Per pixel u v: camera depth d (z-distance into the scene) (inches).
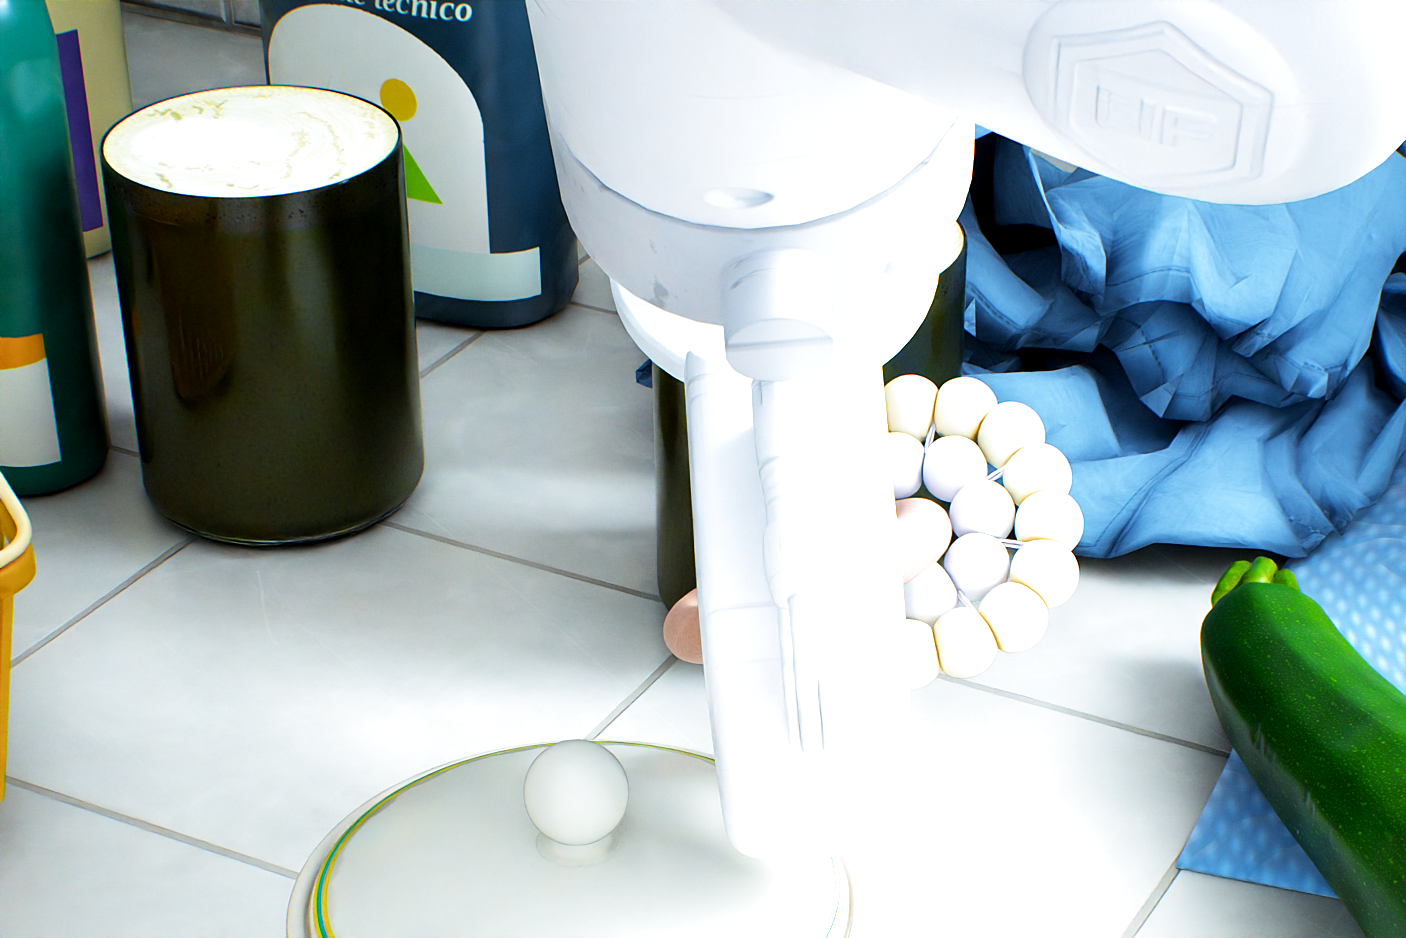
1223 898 27.01
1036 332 32.73
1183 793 28.45
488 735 29.32
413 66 35.46
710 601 20.37
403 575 32.00
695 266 19.97
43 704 29.81
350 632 30.99
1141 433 33.34
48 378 32.68
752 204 19.32
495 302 36.81
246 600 31.55
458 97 35.47
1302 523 32.14
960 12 16.52
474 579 31.92
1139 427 33.38
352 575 32.00
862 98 18.66
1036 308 32.49
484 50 35.14
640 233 19.93
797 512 19.83
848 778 21.24
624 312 21.91
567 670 30.35
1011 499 25.80
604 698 29.90
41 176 31.67
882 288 20.50
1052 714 29.64
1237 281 32.43
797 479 19.96
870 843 22.05
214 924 26.69
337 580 31.91
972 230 32.73
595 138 19.34
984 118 17.42
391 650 30.69
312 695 29.95
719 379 21.15
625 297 21.93
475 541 32.63
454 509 33.25
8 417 32.76
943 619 25.23
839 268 20.04
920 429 26.22
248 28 46.18
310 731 29.39
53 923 26.71
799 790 21.33
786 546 19.67
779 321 19.44
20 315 32.18
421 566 32.16
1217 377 33.13
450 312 37.00
